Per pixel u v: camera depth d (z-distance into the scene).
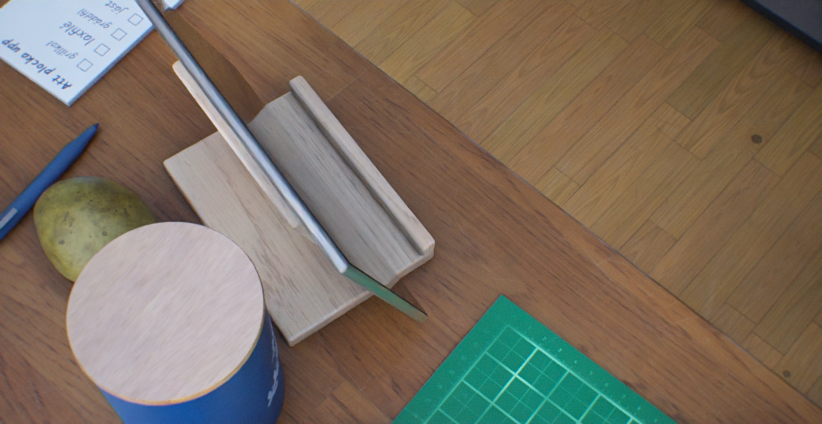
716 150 2.016
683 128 2.038
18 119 0.793
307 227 0.557
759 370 0.712
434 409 0.692
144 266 0.575
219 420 0.594
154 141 0.786
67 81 0.803
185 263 0.577
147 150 0.782
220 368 0.549
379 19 2.146
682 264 1.902
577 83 2.082
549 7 2.170
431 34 2.131
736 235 1.931
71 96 0.796
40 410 0.689
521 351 0.712
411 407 0.692
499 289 0.736
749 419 0.696
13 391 0.694
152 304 0.565
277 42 0.831
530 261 0.746
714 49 2.128
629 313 0.729
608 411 0.694
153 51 0.825
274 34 0.835
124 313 0.562
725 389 0.705
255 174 0.620
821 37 2.003
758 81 2.094
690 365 0.712
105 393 0.563
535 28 2.144
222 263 0.577
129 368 0.548
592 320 0.726
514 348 0.713
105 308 0.563
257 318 0.562
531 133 2.026
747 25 2.159
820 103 2.072
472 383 0.701
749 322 1.851
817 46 2.117
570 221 0.762
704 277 1.890
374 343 0.715
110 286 0.569
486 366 0.707
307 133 0.776
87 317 0.561
